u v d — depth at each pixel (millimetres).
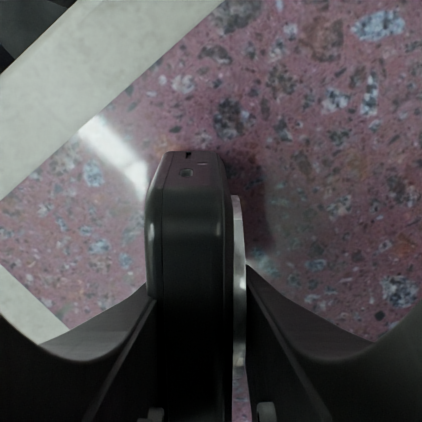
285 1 144
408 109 155
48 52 150
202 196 102
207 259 101
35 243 167
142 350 87
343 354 63
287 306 96
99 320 87
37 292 173
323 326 84
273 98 153
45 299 174
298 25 147
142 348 87
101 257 169
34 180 160
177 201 101
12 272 171
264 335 94
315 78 151
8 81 152
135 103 153
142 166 159
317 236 168
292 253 170
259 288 111
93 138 156
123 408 72
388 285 174
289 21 146
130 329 82
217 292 103
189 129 156
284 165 160
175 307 104
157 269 101
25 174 161
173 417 113
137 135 156
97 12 146
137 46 149
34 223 165
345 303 176
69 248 168
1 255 168
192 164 128
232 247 104
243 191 163
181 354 108
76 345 72
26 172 161
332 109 155
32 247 168
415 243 169
